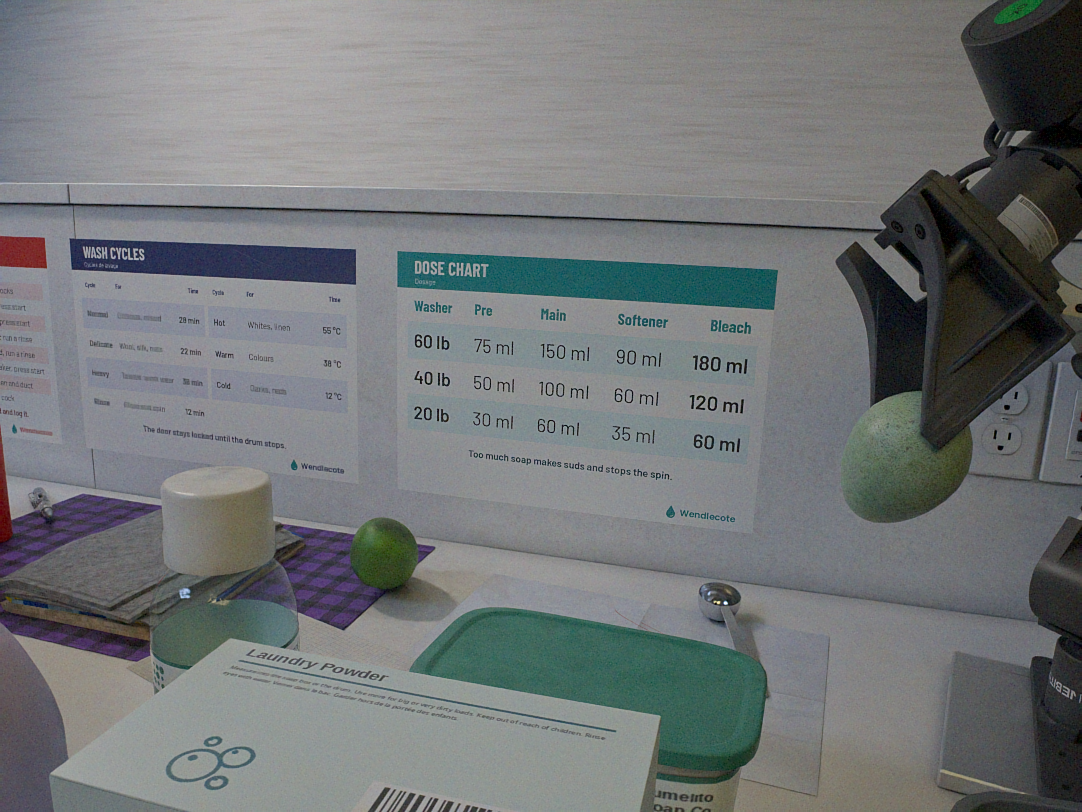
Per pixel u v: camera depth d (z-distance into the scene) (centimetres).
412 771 22.9
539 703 26.5
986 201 40.8
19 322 104.0
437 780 22.6
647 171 100.8
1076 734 54.2
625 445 85.7
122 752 23.0
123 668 63.7
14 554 83.9
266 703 25.8
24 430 107.4
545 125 102.9
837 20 91.8
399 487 93.8
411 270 88.1
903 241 43.1
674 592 82.3
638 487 86.2
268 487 46.2
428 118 106.7
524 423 88.2
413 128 107.5
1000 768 53.2
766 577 84.6
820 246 76.7
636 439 85.2
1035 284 38.7
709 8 95.1
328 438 95.0
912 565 80.4
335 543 91.1
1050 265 44.6
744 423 81.9
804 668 68.2
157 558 77.9
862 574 81.9
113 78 118.0
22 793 25.8
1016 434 74.8
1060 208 40.1
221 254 93.9
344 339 91.9
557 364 85.9
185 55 114.2
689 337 81.7
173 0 113.0
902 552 80.4
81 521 94.0
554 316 84.9
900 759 56.3
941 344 38.4
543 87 102.0
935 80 90.4
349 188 87.5
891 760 56.1
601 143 101.6
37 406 105.9
